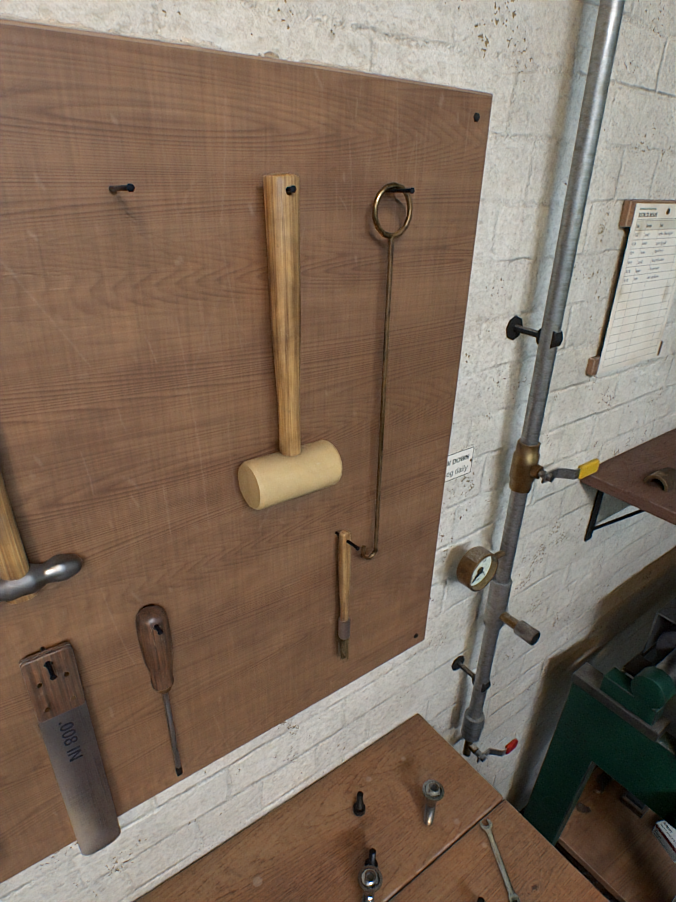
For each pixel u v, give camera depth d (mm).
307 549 714
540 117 702
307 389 618
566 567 1283
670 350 1183
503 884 837
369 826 908
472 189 652
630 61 764
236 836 888
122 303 467
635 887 1411
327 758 975
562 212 719
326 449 601
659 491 1074
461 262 686
